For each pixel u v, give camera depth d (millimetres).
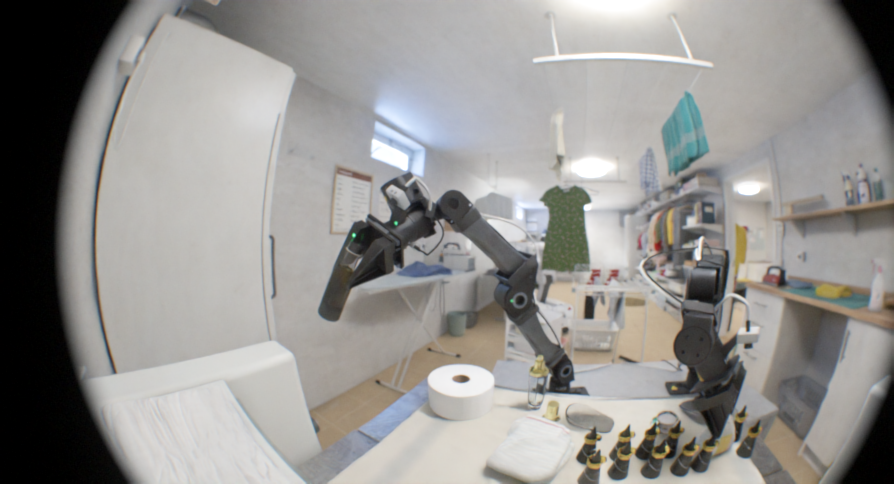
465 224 505
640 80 1194
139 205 211
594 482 227
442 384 460
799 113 703
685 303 294
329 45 919
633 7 658
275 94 587
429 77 1380
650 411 382
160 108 213
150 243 252
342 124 1536
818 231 740
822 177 643
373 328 1919
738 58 654
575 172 3504
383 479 242
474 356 2440
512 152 2838
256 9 483
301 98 1165
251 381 195
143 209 225
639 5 634
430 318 2790
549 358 584
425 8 796
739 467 144
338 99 1454
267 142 605
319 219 1439
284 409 230
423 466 285
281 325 1133
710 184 2388
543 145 2561
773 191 1294
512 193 5366
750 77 730
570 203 2634
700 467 183
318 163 1390
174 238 328
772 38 383
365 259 380
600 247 7320
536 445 294
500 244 533
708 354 223
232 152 487
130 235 188
